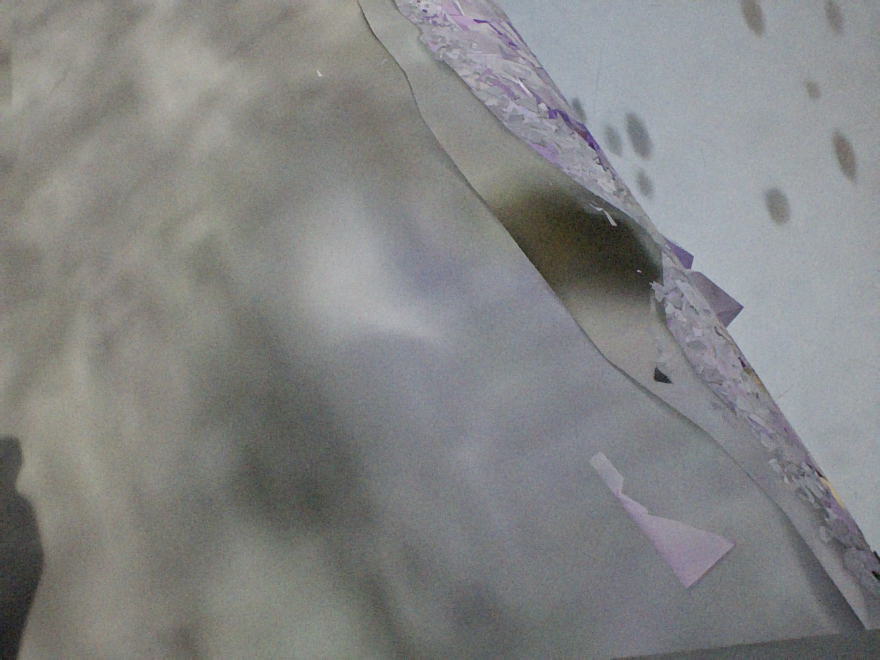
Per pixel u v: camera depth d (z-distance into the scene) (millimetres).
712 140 189
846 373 204
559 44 181
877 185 197
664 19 183
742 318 197
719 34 186
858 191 196
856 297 201
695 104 187
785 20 187
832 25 189
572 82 183
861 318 202
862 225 198
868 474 209
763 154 192
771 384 201
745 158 191
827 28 189
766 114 190
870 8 189
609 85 184
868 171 196
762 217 194
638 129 187
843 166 195
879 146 195
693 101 187
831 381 204
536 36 180
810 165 194
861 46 191
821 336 201
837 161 194
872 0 189
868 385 205
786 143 192
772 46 188
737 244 194
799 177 194
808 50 189
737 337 198
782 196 194
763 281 197
